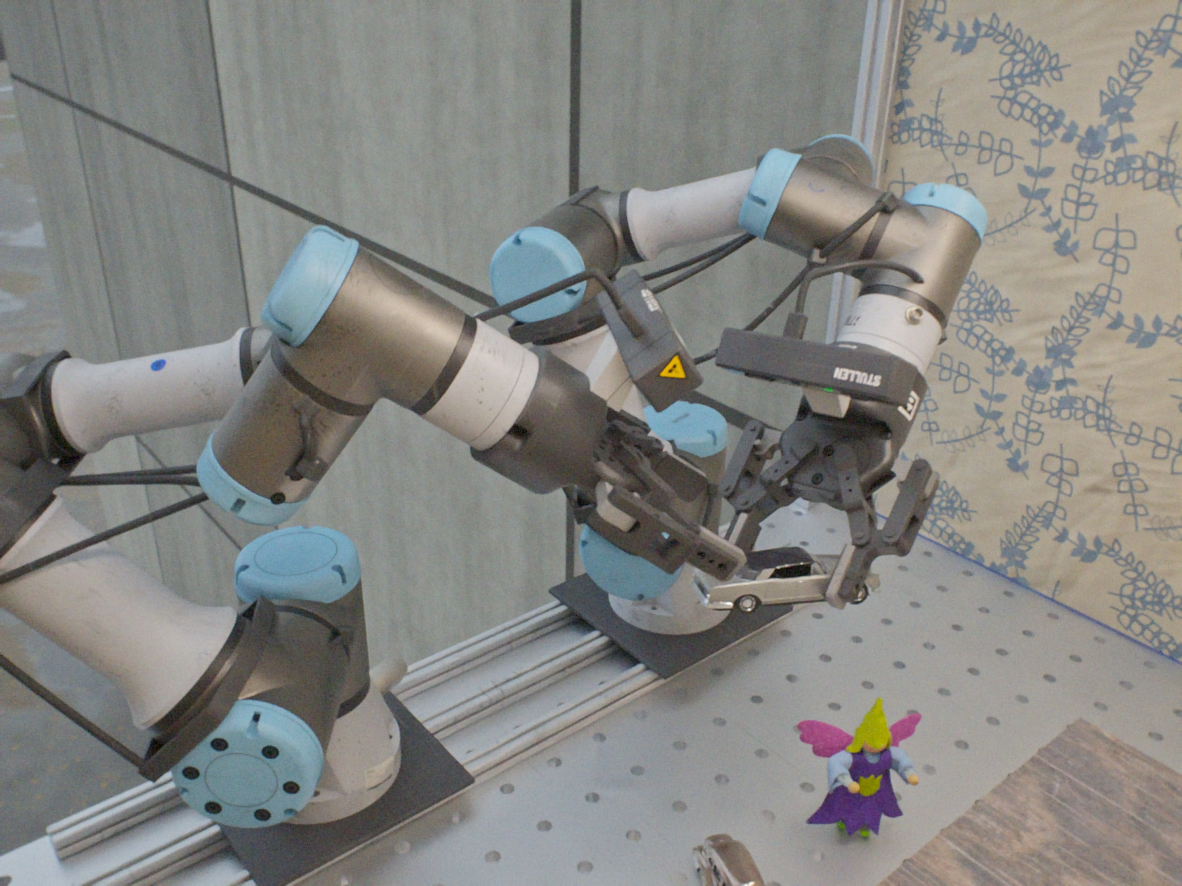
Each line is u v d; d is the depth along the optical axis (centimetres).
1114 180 97.7
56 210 960.0
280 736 63.3
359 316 52.9
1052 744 94.5
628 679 98.9
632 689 97.9
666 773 90.4
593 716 95.6
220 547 830.0
